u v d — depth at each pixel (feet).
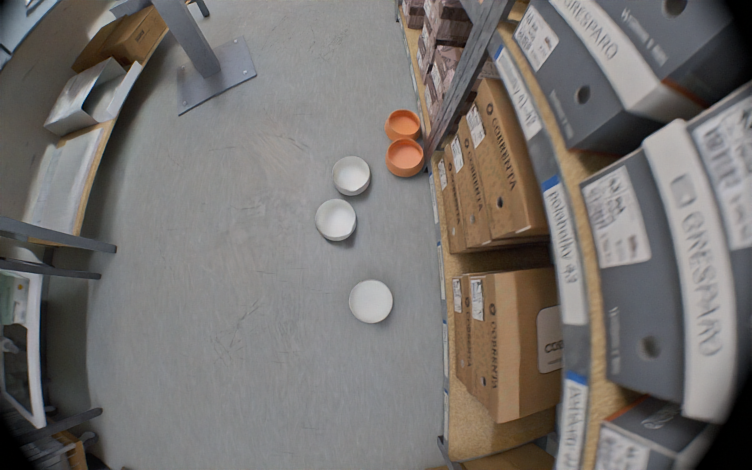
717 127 0.197
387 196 2.615
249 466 1.685
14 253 1.576
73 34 2.120
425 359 2.111
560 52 0.646
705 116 0.221
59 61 2.026
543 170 0.799
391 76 3.168
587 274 0.587
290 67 3.244
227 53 3.375
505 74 0.961
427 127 2.509
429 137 2.351
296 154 2.771
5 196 1.456
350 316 2.245
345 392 2.011
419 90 2.677
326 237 2.305
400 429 1.882
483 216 1.433
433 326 2.211
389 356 2.125
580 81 0.590
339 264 2.397
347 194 2.488
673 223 0.325
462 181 1.777
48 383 1.575
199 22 3.899
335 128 2.881
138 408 1.774
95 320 2.069
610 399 0.451
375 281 2.116
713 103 0.290
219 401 1.919
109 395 1.768
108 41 2.335
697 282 0.251
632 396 0.441
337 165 2.533
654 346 0.385
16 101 1.436
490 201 1.359
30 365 1.031
